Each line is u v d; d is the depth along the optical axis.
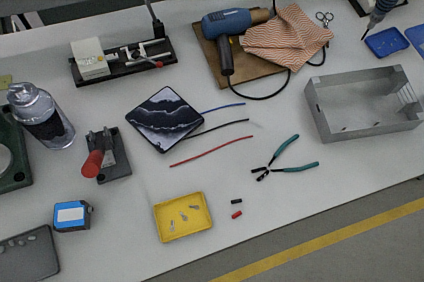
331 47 1.009
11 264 0.721
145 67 0.927
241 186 0.820
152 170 0.824
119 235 0.759
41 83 0.905
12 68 0.918
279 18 1.018
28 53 0.940
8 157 0.770
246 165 0.843
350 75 0.919
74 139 0.846
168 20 1.016
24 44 0.951
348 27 1.043
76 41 0.873
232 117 0.897
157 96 0.903
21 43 0.952
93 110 0.881
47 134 0.751
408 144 0.893
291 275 1.601
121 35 0.984
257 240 1.655
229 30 0.955
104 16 1.008
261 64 0.969
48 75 0.916
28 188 0.791
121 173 0.802
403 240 1.698
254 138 0.875
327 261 1.636
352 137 0.875
